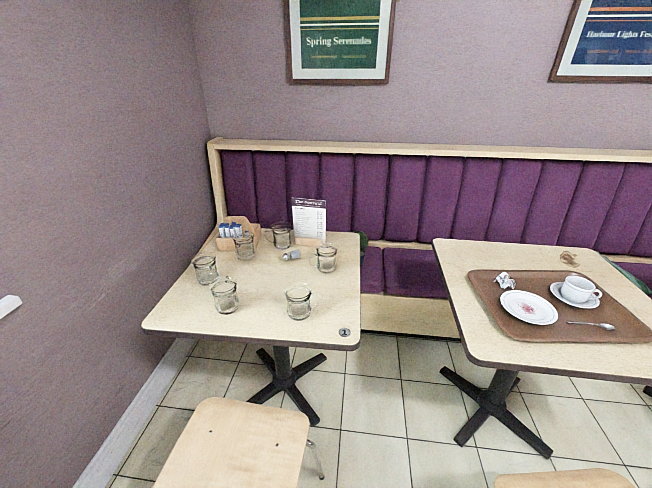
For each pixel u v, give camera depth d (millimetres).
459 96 1631
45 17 889
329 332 930
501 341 897
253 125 1848
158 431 1390
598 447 1322
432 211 1814
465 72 1572
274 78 1701
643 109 1553
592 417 1436
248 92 1756
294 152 1787
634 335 908
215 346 1812
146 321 972
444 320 1690
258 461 886
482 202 1749
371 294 1634
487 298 1056
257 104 1784
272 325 956
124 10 1176
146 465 1271
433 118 1702
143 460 1287
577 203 1693
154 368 1502
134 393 1370
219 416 1000
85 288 1086
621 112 1572
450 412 1463
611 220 1704
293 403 1505
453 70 1575
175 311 1011
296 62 1635
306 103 1747
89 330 1113
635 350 865
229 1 1545
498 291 1088
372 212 1864
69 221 1009
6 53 798
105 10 1091
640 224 1690
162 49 1410
